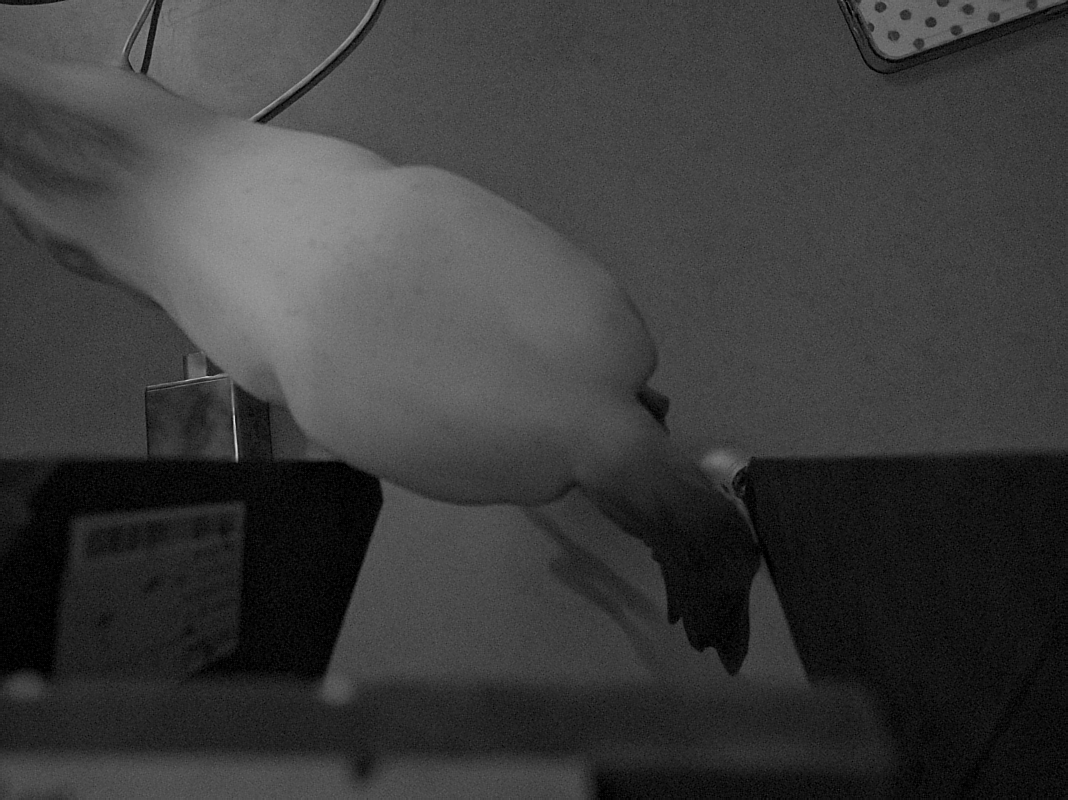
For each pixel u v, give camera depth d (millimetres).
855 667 89
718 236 323
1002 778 60
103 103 109
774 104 331
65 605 52
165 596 65
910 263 313
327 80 355
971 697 64
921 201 317
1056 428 297
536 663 302
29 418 342
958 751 66
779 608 296
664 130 334
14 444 340
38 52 374
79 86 109
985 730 62
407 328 95
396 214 99
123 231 110
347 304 96
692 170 330
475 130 343
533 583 307
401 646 308
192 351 339
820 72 331
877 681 83
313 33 360
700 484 109
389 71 353
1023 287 307
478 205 103
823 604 100
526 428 100
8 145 101
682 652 297
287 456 327
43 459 52
